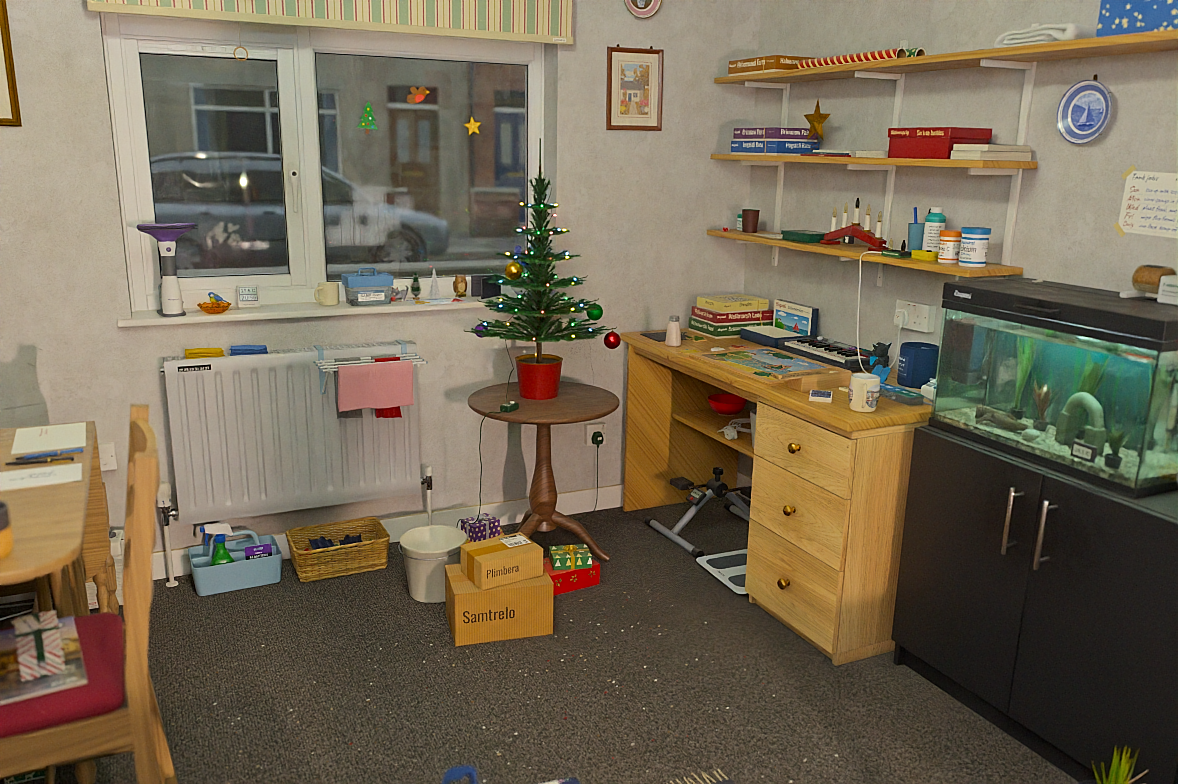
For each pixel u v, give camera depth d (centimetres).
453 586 280.1
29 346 287.2
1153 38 206.2
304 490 323.2
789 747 235.4
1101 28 219.1
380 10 301.2
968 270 258.1
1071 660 217.8
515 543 289.1
